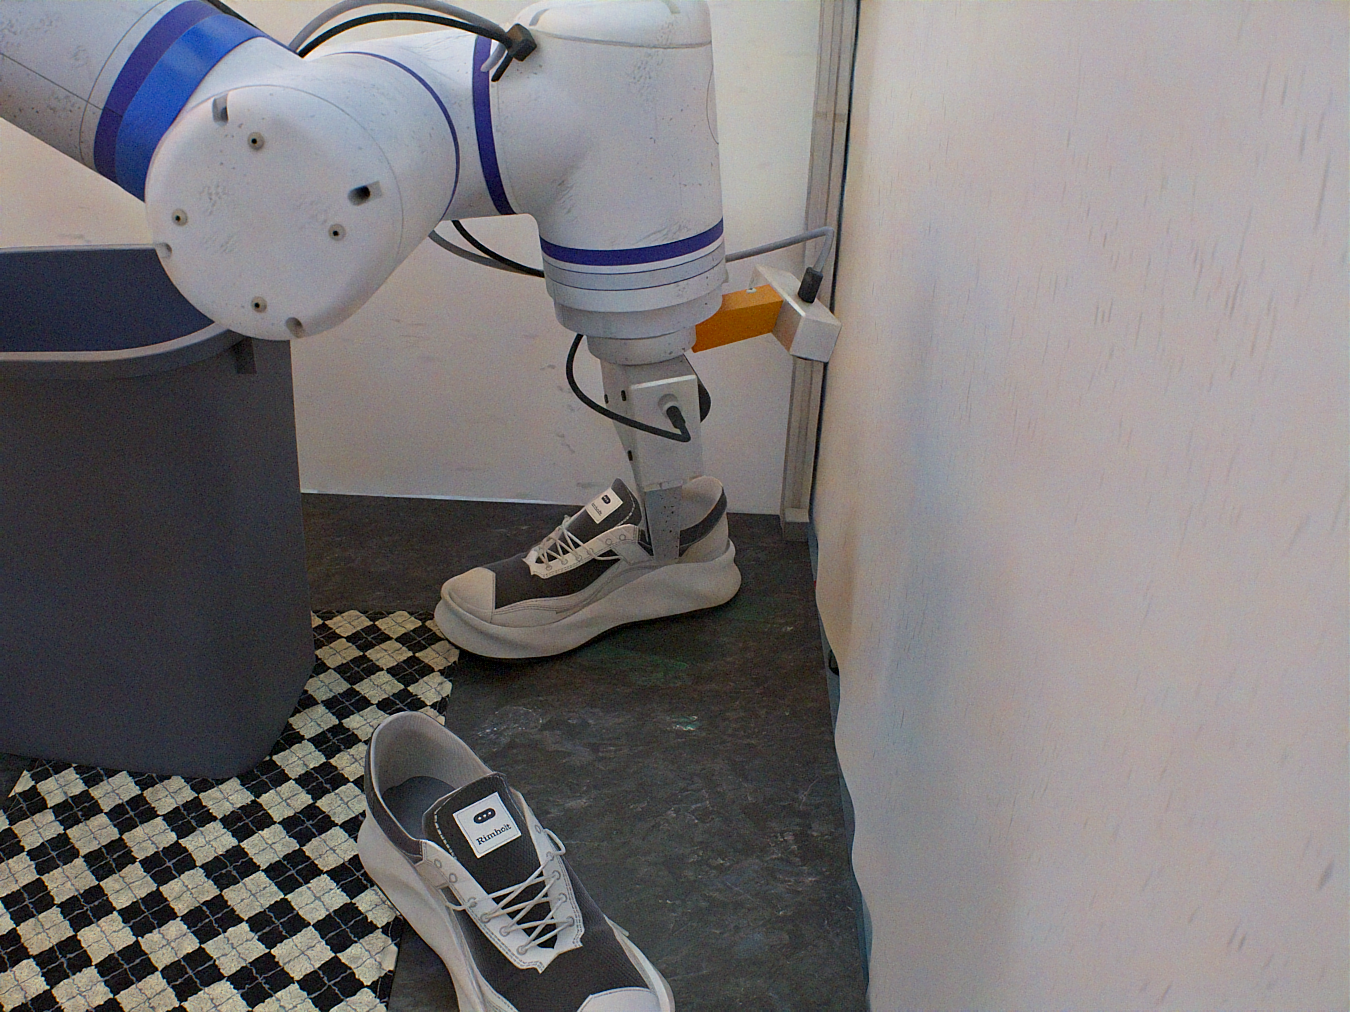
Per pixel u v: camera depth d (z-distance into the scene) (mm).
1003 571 463
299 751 879
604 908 753
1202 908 251
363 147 376
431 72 493
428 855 658
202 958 688
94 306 877
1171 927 267
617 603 1039
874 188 846
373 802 701
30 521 712
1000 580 467
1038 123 428
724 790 863
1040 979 371
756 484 1250
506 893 646
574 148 509
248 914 725
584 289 553
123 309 877
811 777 878
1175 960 262
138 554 724
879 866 727
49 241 1144
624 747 906
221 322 406
